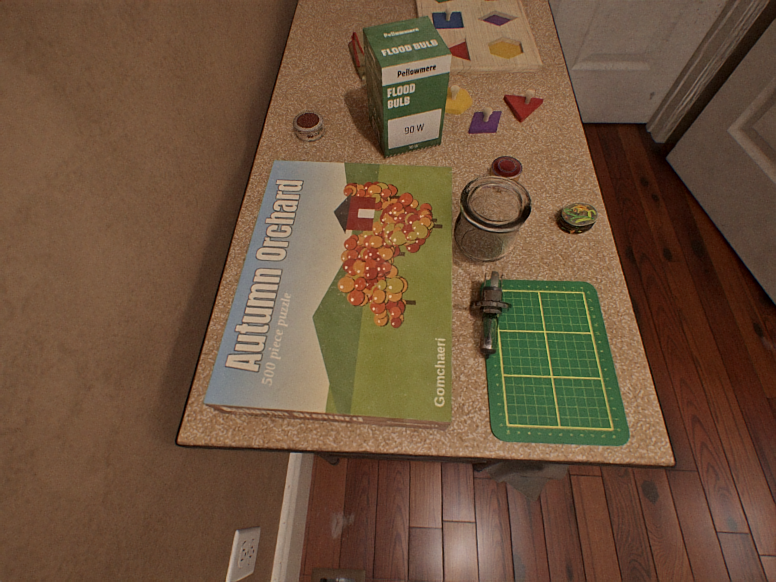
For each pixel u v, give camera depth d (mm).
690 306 1225
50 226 268
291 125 589
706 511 966
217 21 493
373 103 527
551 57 653
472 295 449
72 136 284
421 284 394
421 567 926
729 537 940
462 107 588
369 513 981
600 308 434
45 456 269
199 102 456
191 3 433
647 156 1526
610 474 1009
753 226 1226
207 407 396
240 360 361
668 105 1481
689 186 1422
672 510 969
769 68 1101
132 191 348
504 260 470
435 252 412
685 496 983
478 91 616
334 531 965
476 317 436
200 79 456
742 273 1275
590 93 1490
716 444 1037
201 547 489
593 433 373
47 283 267
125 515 350
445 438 377
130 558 359
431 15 698
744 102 1183
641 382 398
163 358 400
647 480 1001
